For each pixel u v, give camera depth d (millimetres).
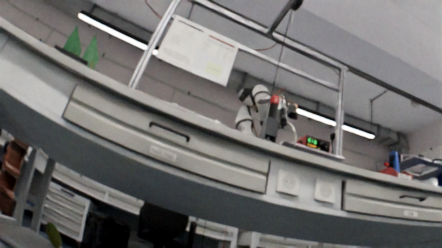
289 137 4908
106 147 670
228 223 1581
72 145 740
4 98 523
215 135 922
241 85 4419
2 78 477
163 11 3523
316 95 5003
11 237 424
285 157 1035
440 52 3556
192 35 1665
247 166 925
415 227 1298
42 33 2834
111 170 912
